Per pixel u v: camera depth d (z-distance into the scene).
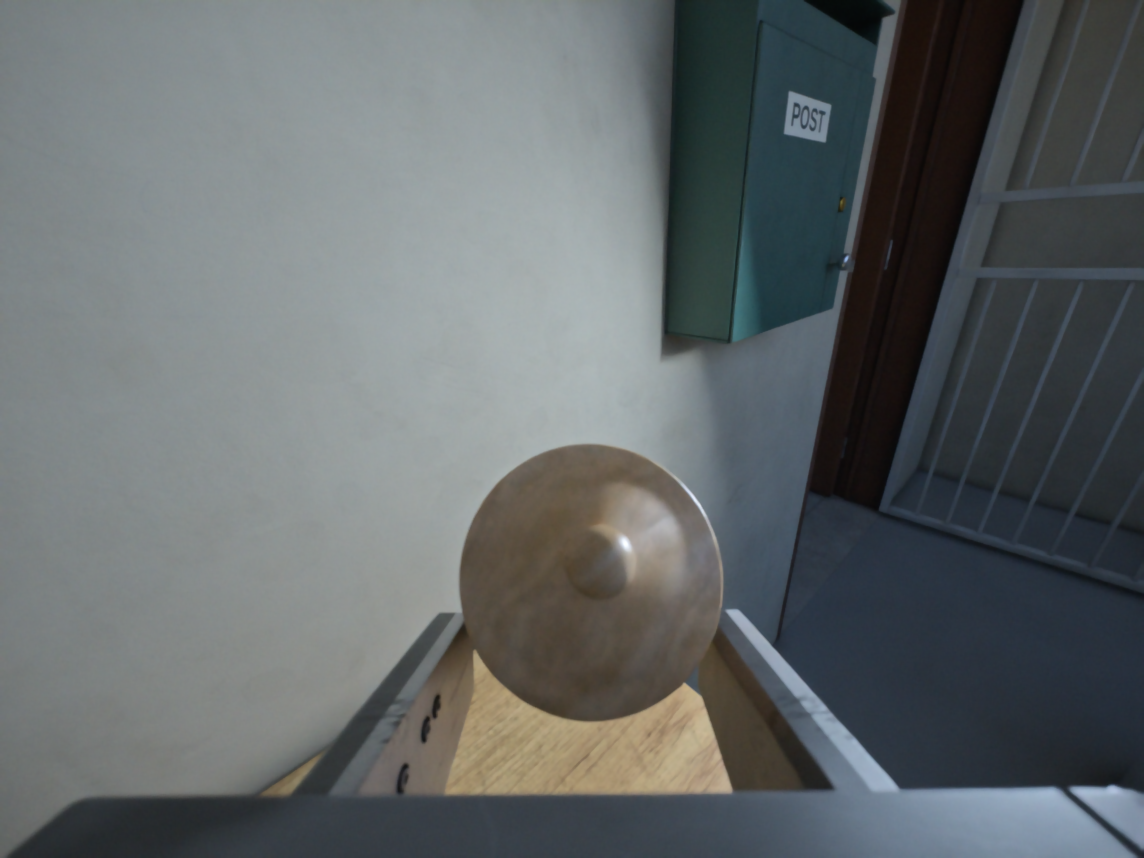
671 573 0.069
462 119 0.320
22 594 0.240
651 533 0.070
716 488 0.766
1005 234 1.723
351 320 0.309
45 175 0.206
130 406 0.247
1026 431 1.854
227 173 0.246
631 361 0.521
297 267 0.280
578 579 0.058
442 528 0.410
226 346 0.268
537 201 0.379
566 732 0.391
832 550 1.688
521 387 0.424
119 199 0.223
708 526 0.077
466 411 0.391
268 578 0.321
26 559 0.237
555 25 0.346
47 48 0.196
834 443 1.909
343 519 0.346
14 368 0.216
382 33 0.275
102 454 0.245
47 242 0.212
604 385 0.502
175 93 0.225
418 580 0.409
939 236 1.480
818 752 0.054
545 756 0.373
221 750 0.334
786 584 1.228
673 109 0.449
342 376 0.316
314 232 0.281
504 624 0.068
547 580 0.065
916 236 1.525
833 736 0.057
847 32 0.467
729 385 0.694
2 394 0.216
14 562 0.234
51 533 0.241
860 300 1.669
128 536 0.262
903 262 1.565
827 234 0.561
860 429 1.857
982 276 1.411
